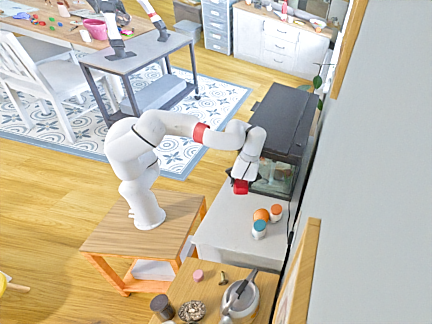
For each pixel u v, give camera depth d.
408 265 0.096
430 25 0.142
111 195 1.832
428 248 0.086
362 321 0.125
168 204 1.260
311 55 3.829
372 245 0.140
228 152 2.462
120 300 1.411
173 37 2.350
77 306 1.343
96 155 2.035
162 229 1.164
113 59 1.821
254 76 3.717
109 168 1.984
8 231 1.501
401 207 0.116
